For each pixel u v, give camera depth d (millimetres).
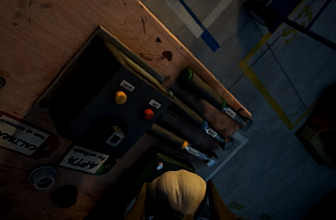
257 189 3307
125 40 447
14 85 405
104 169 589
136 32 448
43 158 501
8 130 438
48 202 568
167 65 515
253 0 1545
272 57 2059
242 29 1763
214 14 1595
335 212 4873
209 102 592
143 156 618
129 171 624
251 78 2077
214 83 602
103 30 412
